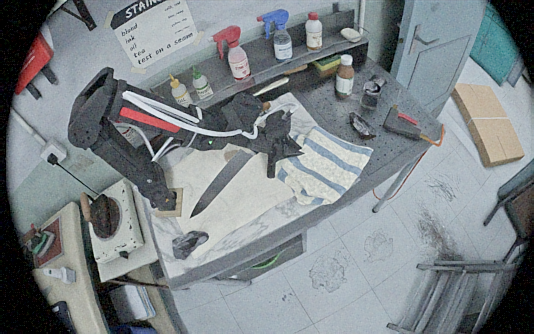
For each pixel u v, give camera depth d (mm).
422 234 1304
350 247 1353
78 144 297
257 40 709
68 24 353
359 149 648
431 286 1120
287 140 580
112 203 711
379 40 985
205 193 636
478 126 1503
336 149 640
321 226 1445
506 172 1352
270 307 1233
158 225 608
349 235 1391
